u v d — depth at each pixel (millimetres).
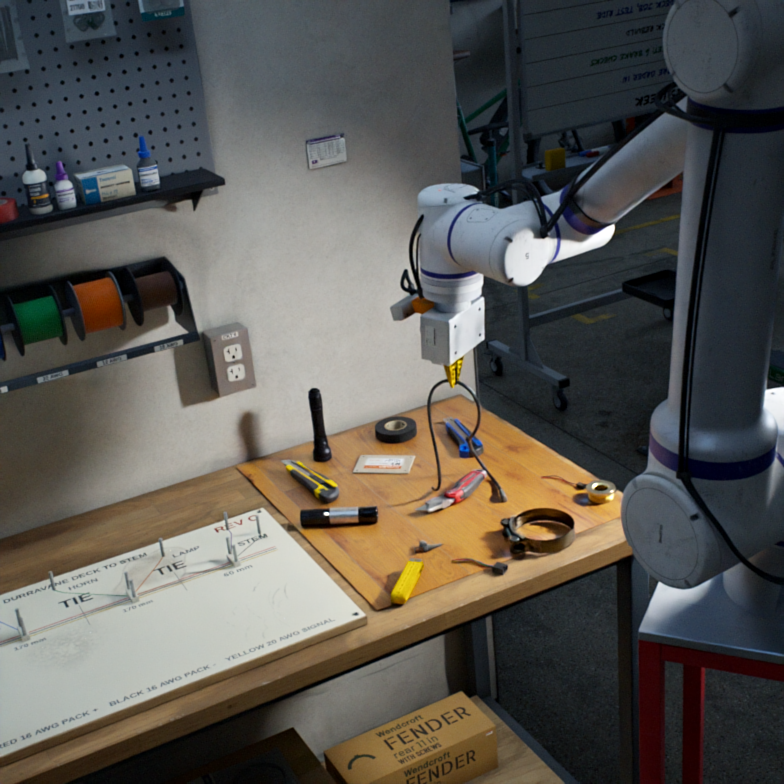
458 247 1805
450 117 2282
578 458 4109
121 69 1944
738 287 1378
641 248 6078
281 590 1859
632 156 1638
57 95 1910
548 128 4285
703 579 1517
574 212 1768
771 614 1689
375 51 2166
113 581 1929
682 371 1409
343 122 2181
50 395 2088
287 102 2118
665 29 1301
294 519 2085
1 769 1567
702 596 1761
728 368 1427
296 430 2346
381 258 2311
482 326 1998
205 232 2125
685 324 1435
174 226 2094
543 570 1871
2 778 1551
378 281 2324
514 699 2992
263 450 2326
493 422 2358
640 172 1642
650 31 4357
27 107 1894
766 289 1391
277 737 2423
